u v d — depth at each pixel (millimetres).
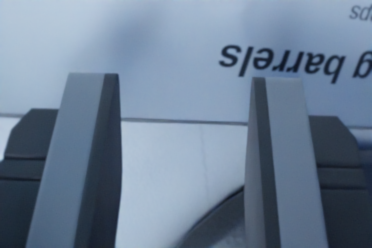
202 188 284
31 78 152
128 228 280
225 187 289
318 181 100
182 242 287
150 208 279
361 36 181
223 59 168
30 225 93
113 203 112
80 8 148
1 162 102
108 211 105
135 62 160
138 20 155
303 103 107
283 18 169
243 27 166
